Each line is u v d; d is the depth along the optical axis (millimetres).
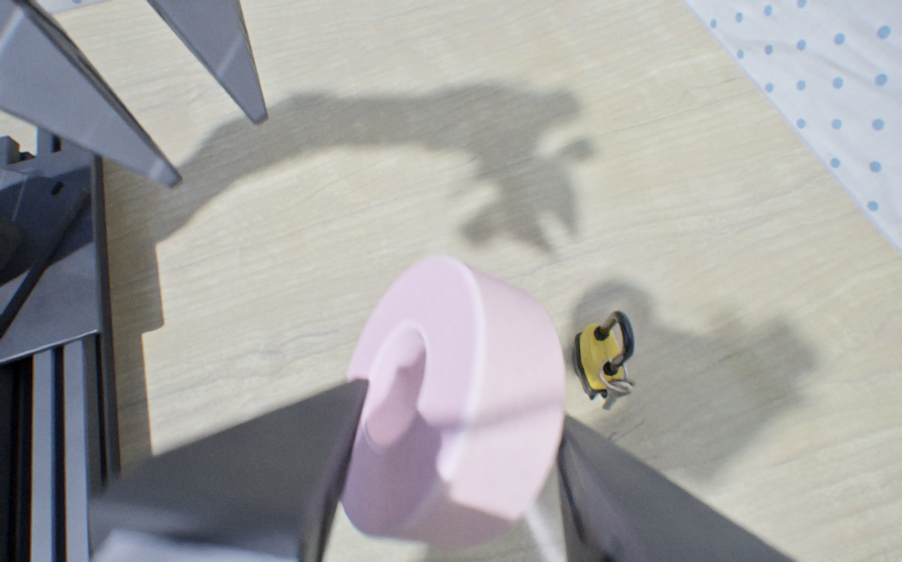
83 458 353
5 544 342
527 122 524
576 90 541
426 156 509
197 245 472
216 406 406
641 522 75
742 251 451
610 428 388
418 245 464
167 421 402
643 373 406
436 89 548
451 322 107
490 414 93
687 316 426
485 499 96
